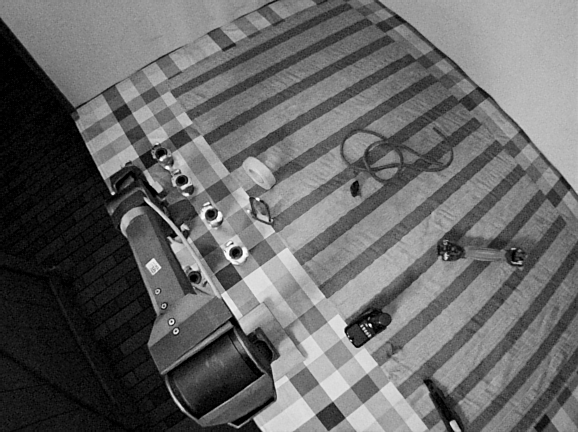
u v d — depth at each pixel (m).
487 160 0.855
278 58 0.960
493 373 0.674
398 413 0.652
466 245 0.776
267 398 0.332
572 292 0.732
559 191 0.829
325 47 0.978
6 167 1.824
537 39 0.690
